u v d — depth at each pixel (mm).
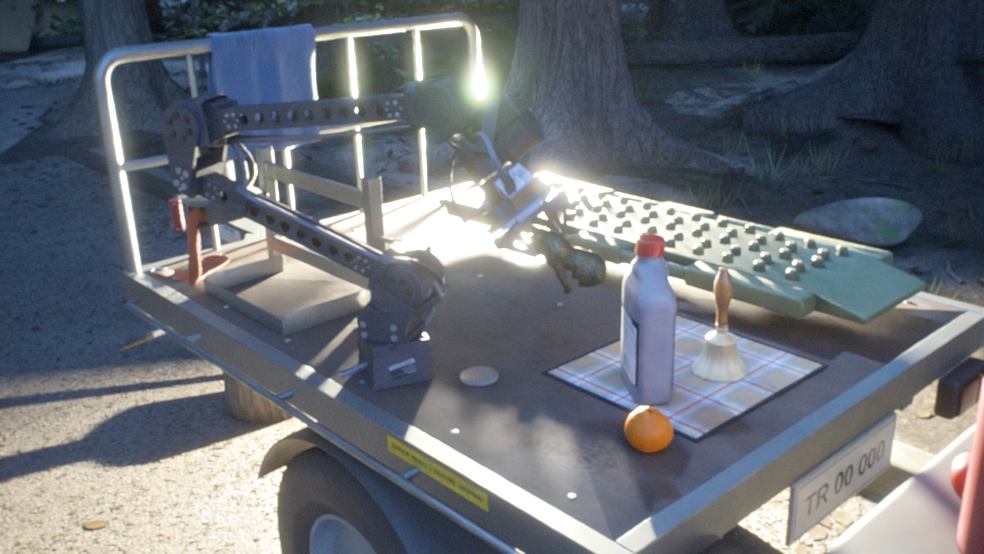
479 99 1257
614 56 4754
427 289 1321
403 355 1356
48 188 5045
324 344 1518
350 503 1414
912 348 1440
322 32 2022
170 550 2034
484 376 1377
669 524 1035
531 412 1285
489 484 1120
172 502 2207
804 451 1206
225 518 2140
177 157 1360
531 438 1220
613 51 4746
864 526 810
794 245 1617
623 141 4805
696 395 1312
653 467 1147
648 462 1158
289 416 2563
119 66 6546
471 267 1843
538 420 1264
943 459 907
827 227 3565
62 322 3267
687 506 1066
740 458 1160
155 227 4309
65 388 2784
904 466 2059
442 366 1429
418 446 1207
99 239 4157
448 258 1898
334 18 7235
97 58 6520
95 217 4485
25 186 5100
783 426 1231
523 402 1313
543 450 1191
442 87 1197
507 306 1648
